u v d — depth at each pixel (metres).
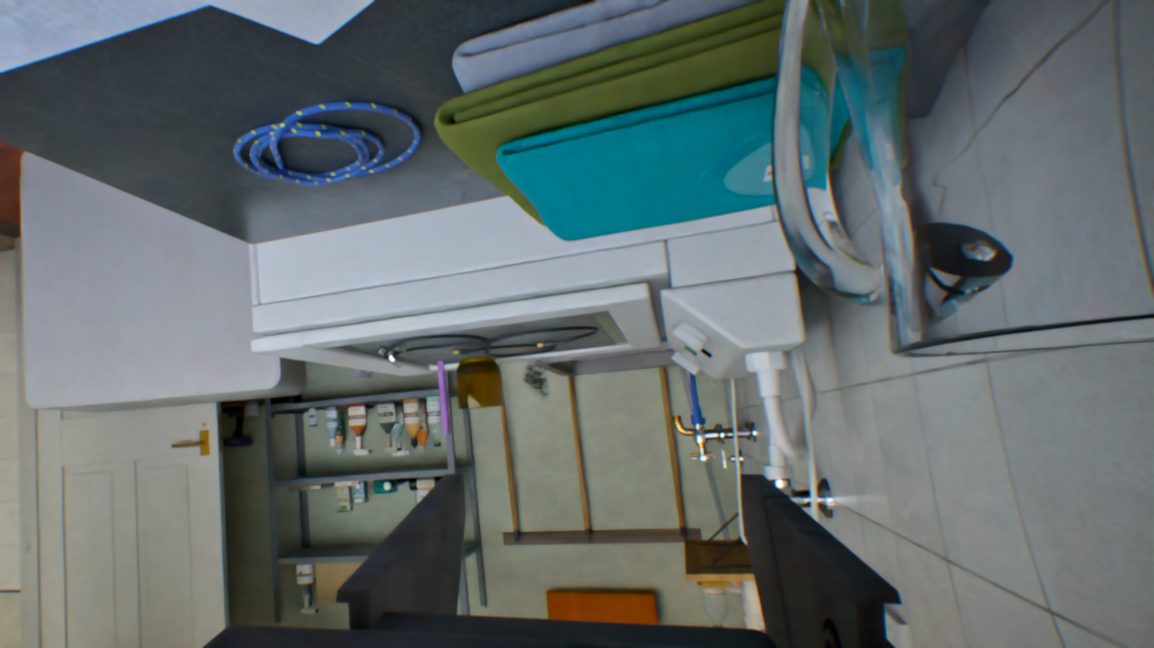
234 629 0.095
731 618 3.076
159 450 3.028
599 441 3.315
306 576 3.481
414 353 1.121
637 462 3.252
